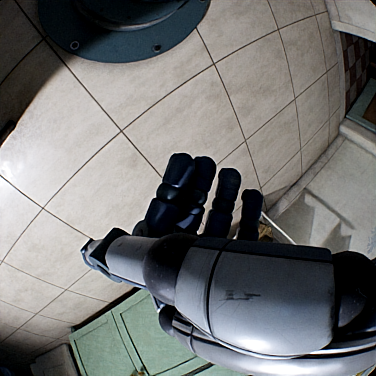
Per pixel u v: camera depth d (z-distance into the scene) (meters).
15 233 0.642
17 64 0.375
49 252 0.778
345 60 1.048
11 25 0.276
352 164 1.334
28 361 1.338
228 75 0.743
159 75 0.628
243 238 0.116
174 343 0.867
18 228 0.641
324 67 0.977
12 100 0.426
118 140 0.690
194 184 0.110
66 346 1.297
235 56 0.705
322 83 1.048
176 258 0.050
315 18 0.726
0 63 0.334
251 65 0.760
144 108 0.672
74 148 0.623
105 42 0.450
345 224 1.144
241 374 0.632
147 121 0.704
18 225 0.636
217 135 0.887
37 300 0.889
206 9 0.541
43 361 1.243
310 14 0.698
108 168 0.728
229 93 0.794
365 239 1.002
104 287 1.096
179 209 0.100
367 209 1.094
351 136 1.400
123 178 0.782
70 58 0.460
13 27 0.287
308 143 1.316
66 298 0.995
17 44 0.335
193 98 0.735
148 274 0.052
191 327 0.052
